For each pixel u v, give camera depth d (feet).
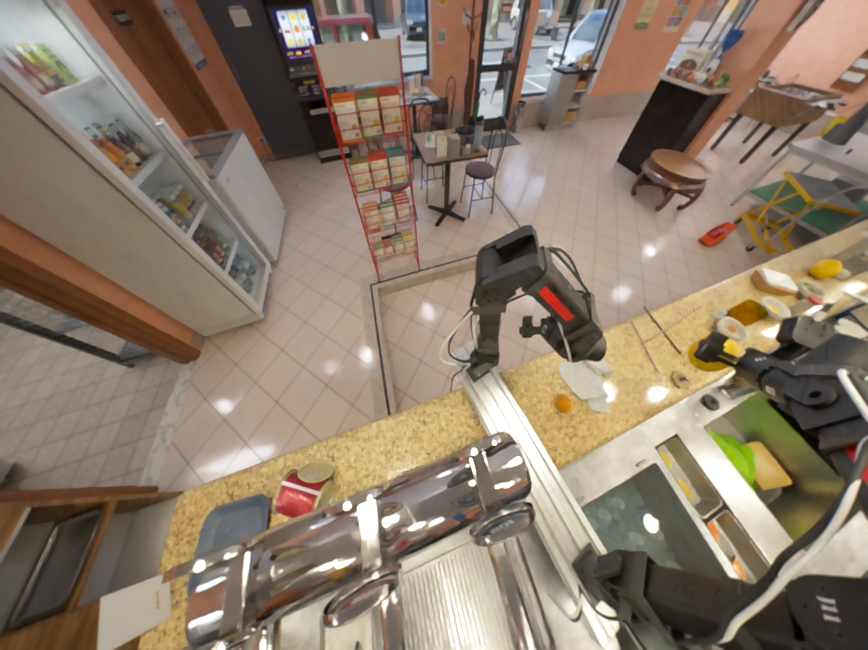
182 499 1.756
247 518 1.688
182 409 5.157
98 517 2.980
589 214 9.951
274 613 0.707
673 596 0.904
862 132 13.032
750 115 11.990
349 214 9.251
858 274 3.024
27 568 2.698
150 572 3.460
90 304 3.904
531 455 1.808
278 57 9.242
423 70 11.751
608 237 9.092
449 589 1.698
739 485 1.915
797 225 9.598
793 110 10.640
